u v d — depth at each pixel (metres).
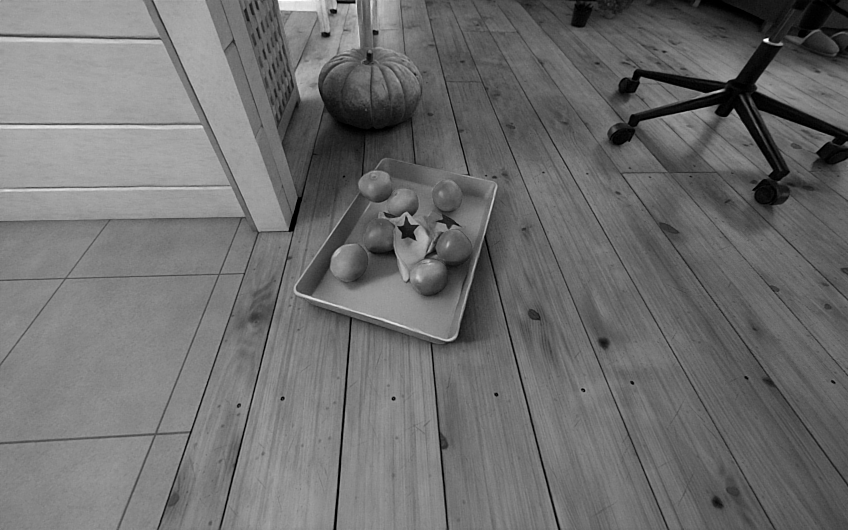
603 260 0.770
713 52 1.680
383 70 0.977
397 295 0.686
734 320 0.679
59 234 0.760
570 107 1.246
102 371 0.569
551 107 1.240
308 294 0.669
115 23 0.515
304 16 1.809
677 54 1.642
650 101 1.302
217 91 0.549
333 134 1.069
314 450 0.505
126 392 0.549
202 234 0.776
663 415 0.557
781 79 1.491
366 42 1.163
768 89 1.415
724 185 0.970
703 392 0.584
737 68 1.554
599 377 0.593
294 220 0.845
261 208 0.737
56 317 0.629
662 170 1.007
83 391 0.547
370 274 0.718
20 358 0.578
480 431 0.531
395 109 1.009
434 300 0.682
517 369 0.598
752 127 0.961
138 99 0.600
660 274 0.749
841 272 0.772
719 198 0.931
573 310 0.680
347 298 0.677
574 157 1.035
